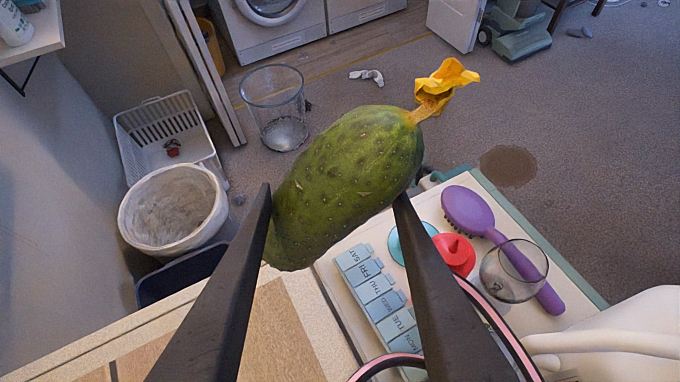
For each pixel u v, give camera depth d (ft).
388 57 7.090
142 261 4.266
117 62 5.014
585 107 6.016
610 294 4.272
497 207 1.956
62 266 2.717
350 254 1.754
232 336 0.368
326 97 6.533
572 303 1.648
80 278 2.873
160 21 4.838
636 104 5.987
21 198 2.614
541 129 5.798
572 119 5.881
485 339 0.351
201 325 0.360
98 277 3.144
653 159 5.338
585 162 5.379
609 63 6.607
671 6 7.505
